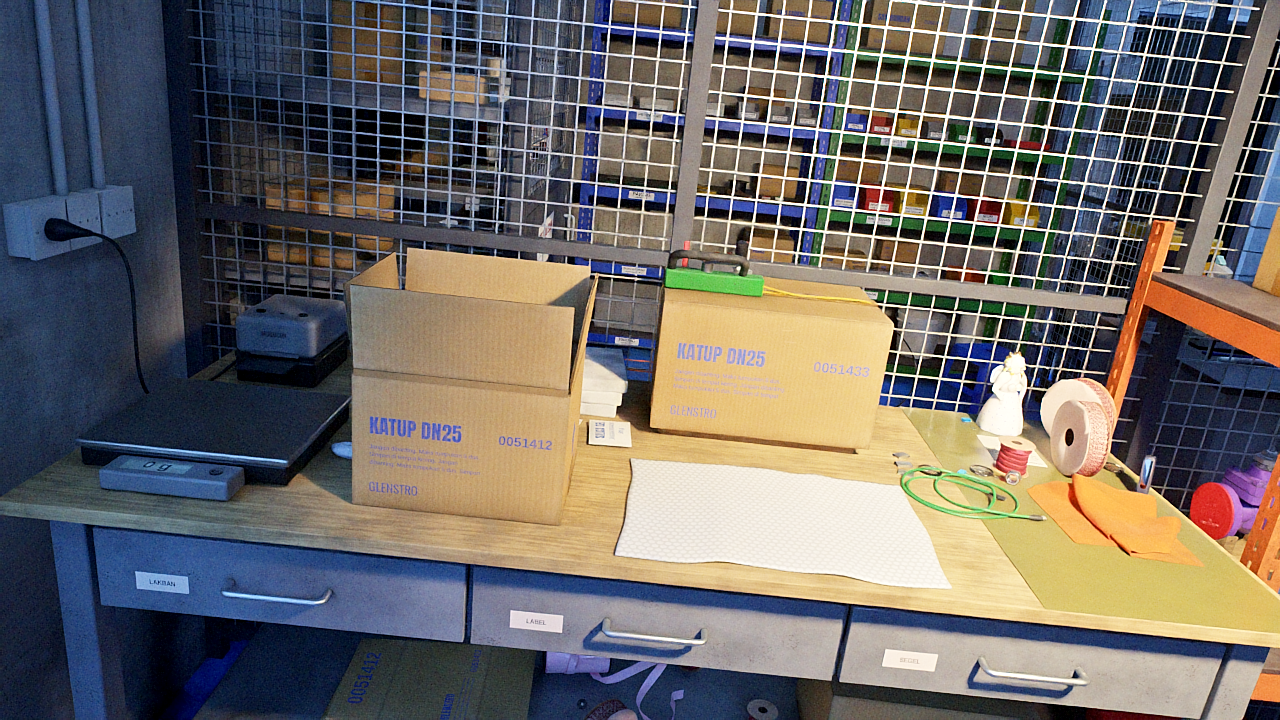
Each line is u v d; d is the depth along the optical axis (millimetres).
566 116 2654
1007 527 1366
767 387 1524
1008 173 4899
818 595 1154
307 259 1831
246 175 2081
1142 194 6739
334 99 1797
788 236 4751
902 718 1576
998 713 1567
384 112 2902
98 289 1561
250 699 1743
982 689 1245
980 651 1225
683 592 1210
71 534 1207
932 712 1568
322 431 1351
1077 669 1225
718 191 4709
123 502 1175
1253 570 1355
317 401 1441
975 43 4458
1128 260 4192
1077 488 1458
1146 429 1871
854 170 4707
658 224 5052
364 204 2029
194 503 1191
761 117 4625
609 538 1213
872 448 1625
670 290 1554
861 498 1408
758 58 4748
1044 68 4244
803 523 1306
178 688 2010
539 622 1232
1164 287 1668
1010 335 5076
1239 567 1316
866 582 1171
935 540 1304
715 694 1897
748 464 1499
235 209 1787
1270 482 1339
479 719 1707
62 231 1343
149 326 1736
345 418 1469
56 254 1374
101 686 1288
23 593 1446
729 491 1381
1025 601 1165
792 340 1495
